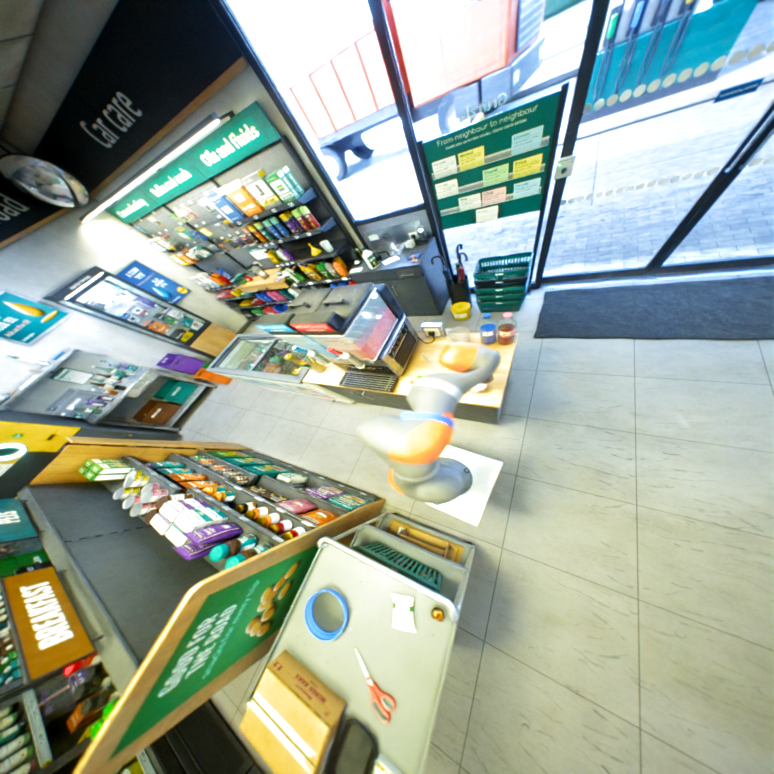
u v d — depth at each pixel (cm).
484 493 102.6
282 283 285.1
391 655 80.5
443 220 192.1
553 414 176.7
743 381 149.4
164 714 68.5
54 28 135.8
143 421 302.6
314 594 96.5
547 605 126.2
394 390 136.3
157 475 147.9
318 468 220.4
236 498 143.8
